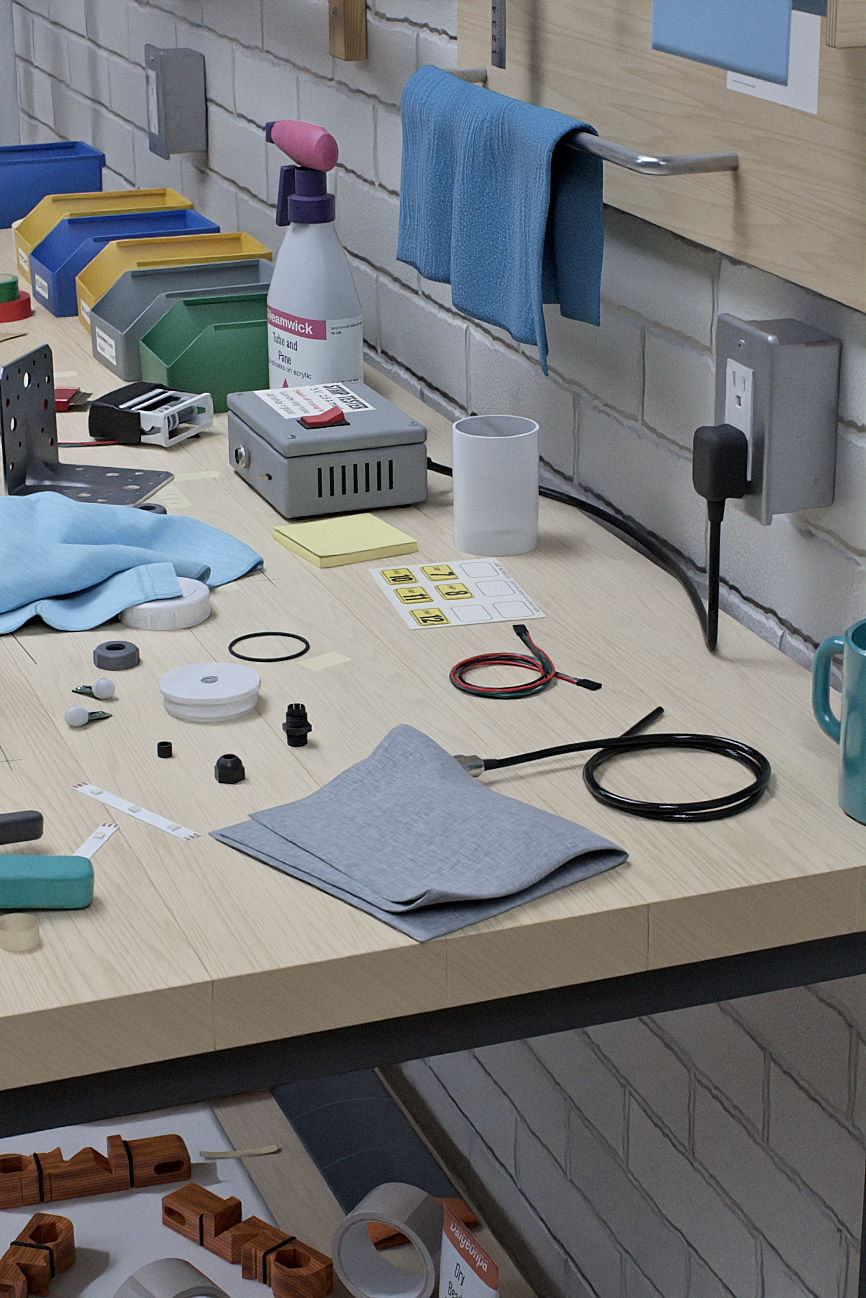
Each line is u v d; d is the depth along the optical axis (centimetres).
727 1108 181.2
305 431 185.3
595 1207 208.4
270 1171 230.5
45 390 195.6
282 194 203.1
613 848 129.8
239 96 264.3
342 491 185.5
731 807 136.1
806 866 130.3
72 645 161.7
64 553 167.3
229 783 140.9
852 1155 163.7
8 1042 116.8
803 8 126.7
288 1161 232.1
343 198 236.4
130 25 303.9
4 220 288.8
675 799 138.4
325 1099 239.1
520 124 170.4
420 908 125.5
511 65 189.1
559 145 172.1
